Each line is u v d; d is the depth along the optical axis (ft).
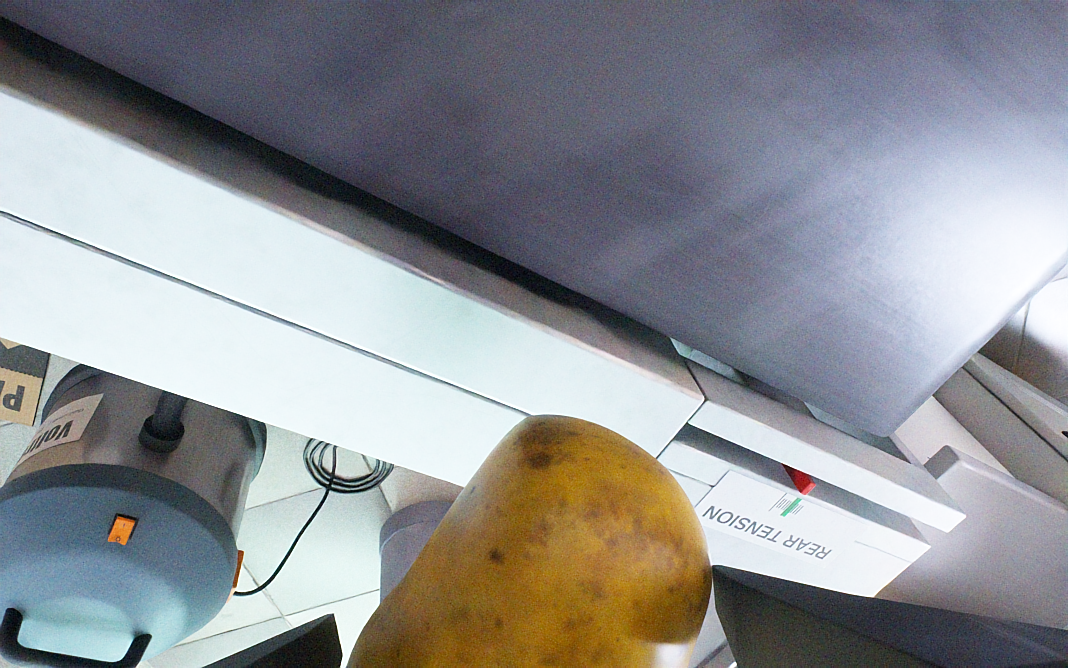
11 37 0.554
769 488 0.842
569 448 0.456
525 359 0.687
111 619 2.854
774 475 0.855
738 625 0.423
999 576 2.698
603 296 0.727
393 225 0.666
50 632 2.842
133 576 2.815
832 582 0.969
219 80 0.563
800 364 0.817
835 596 0.351
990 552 2.601
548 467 0.440
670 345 0.824
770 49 0.612
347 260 0.603
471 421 0.720
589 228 0.682
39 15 0.521
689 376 0.777
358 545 4.922
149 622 2.930
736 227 0.705
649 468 0.462
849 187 0.698
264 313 0.622
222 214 0.566
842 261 0.746
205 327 0.619
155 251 0.575
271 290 0.608
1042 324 4.704
